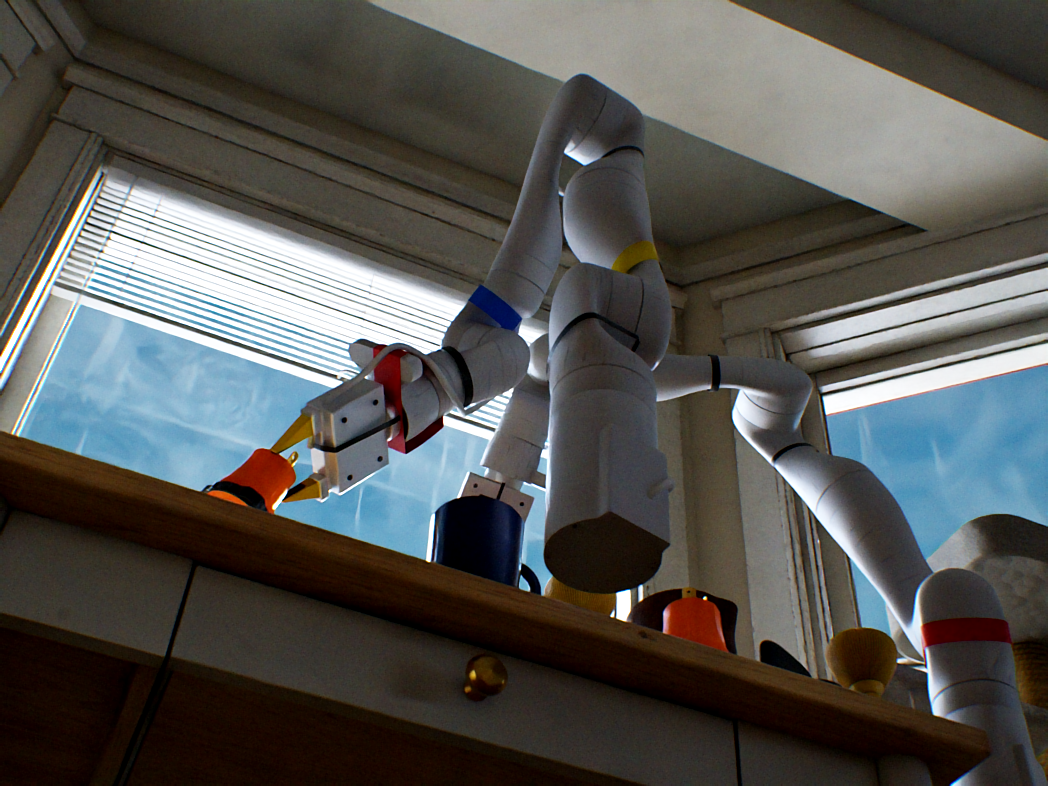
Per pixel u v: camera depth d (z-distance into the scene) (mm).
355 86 3004
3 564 908
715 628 1110
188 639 927
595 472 990
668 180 3137
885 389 2997
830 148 2750
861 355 2928
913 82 2630
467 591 992
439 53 2932
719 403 2823
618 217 1283
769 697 1060
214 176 2702
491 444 1719
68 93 2696
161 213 2621
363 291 2705
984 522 1778
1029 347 2808
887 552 1560
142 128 2715
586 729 1013
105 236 2684
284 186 2774
